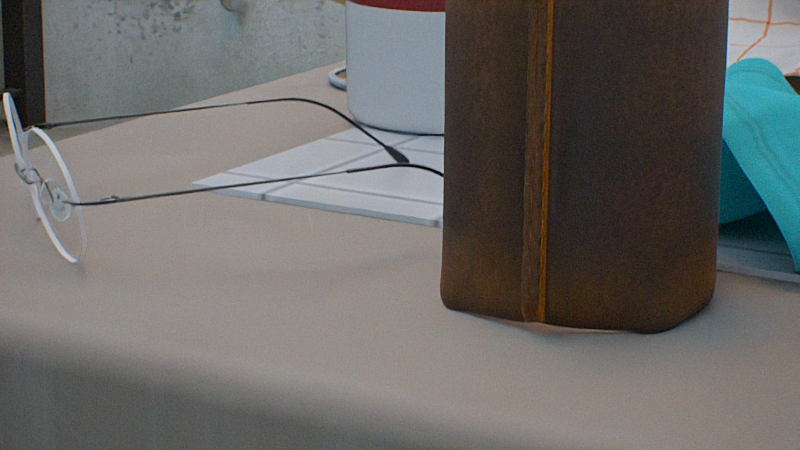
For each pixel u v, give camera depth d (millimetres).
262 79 3106
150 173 651
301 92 795
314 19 3031
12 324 493
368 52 704
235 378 457
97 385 476
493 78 475
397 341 476
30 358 487
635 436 414
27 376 488
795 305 508
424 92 695
